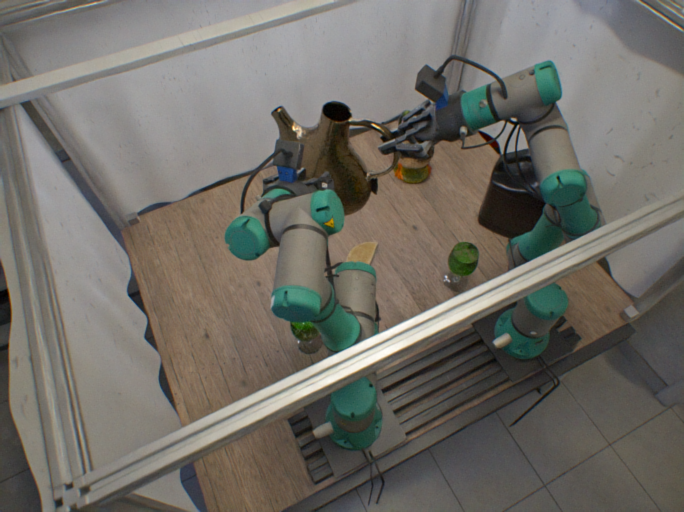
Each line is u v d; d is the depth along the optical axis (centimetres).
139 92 121.4
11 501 173.4
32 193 71.9
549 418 185.9
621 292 134.4
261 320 131.4
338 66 143.8
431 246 143.2
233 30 86.6
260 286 136.9
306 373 55.0
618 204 127.4
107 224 168.4
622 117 114.5
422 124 83.5
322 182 89.5
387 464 112.1
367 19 135.9
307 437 111.3
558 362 124.4
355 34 139.0
